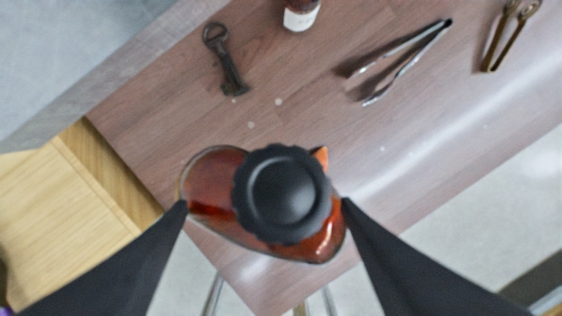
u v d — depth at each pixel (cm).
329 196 8.2
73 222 50.2
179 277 159.0
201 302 161.7
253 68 53.3
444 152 57.1
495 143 57.2
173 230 9.7
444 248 162.2
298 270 59.7
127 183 56.4
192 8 13.4
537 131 57.1
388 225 59.0
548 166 157.0
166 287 159.6
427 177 57.7
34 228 50.1
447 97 55.4
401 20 53.0
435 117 55.9
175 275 158.7
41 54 12.2
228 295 161.7
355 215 10.2
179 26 14.1
